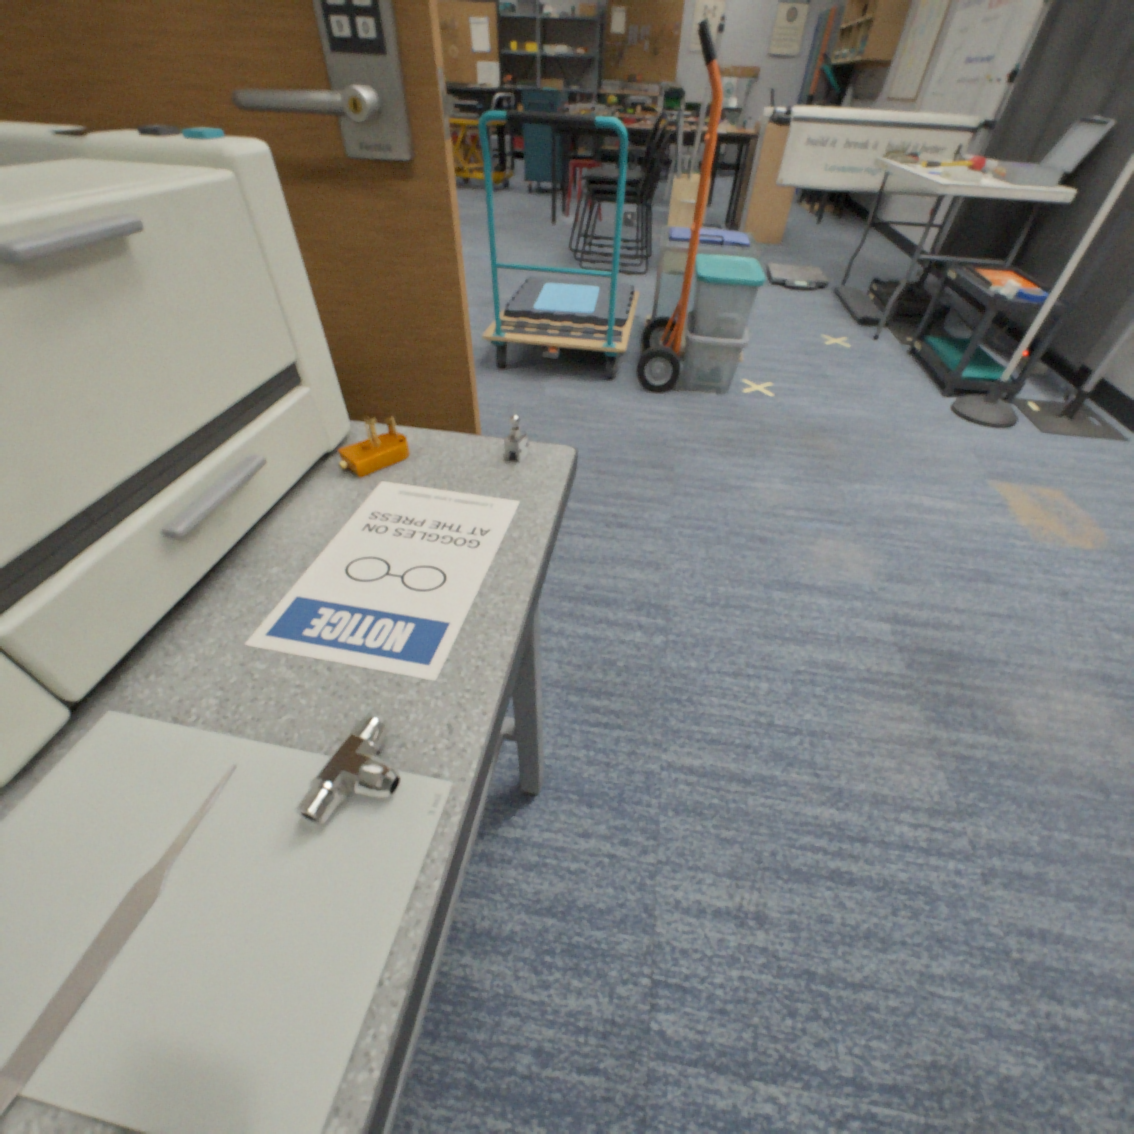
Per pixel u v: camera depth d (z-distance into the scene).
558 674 1.257
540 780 0.998
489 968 0.839
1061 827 1.037
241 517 0.409
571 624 1.373
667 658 1.304
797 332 3.083
